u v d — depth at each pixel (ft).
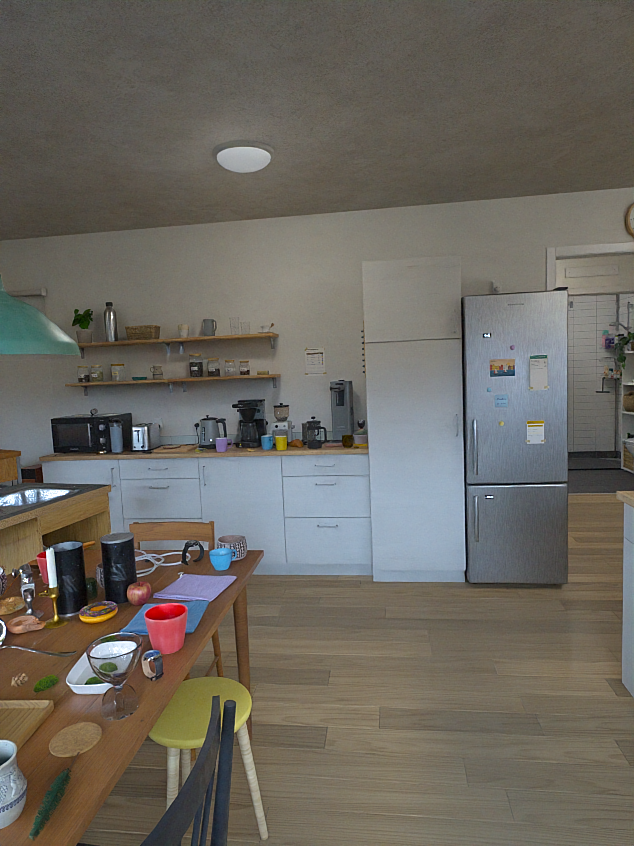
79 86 6.966
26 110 7.518
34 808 2.935
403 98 7.656
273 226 13.290
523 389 10.850
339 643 9.407
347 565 12.484
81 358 14.291
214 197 11.560
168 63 6.544
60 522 8.755
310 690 8.063
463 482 11.372
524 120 8.529
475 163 10.270
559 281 18.118
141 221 13.088
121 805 6.048
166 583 6.052
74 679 4.121
